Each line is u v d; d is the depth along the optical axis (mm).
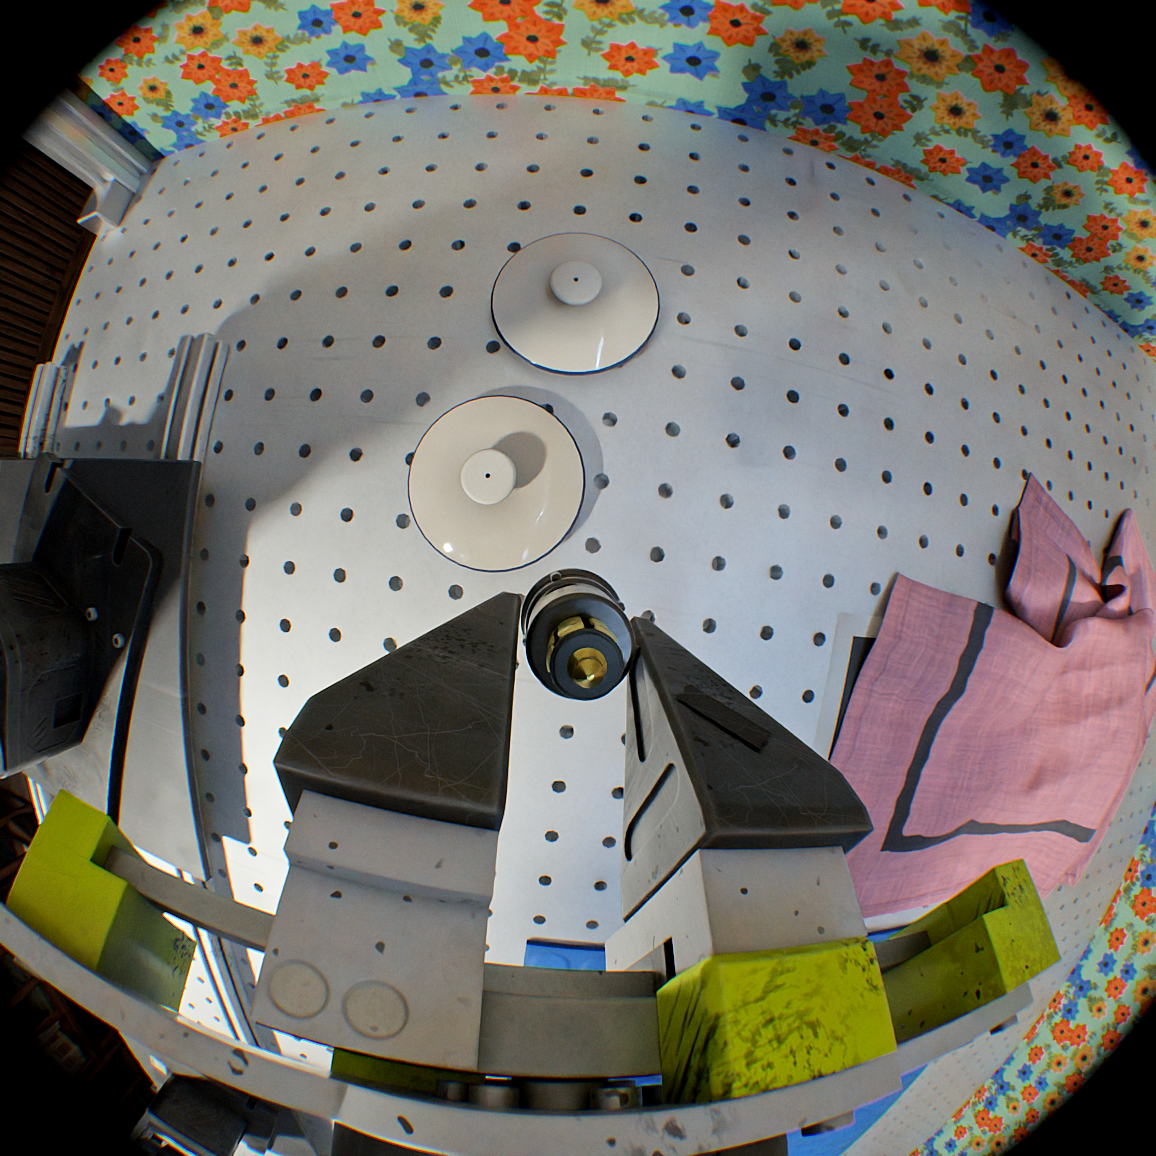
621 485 202
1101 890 227
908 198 194
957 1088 244
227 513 201
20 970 617
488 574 204
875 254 195
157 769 181
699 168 192
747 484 202
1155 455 203
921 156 163
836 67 127
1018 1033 240
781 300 197
